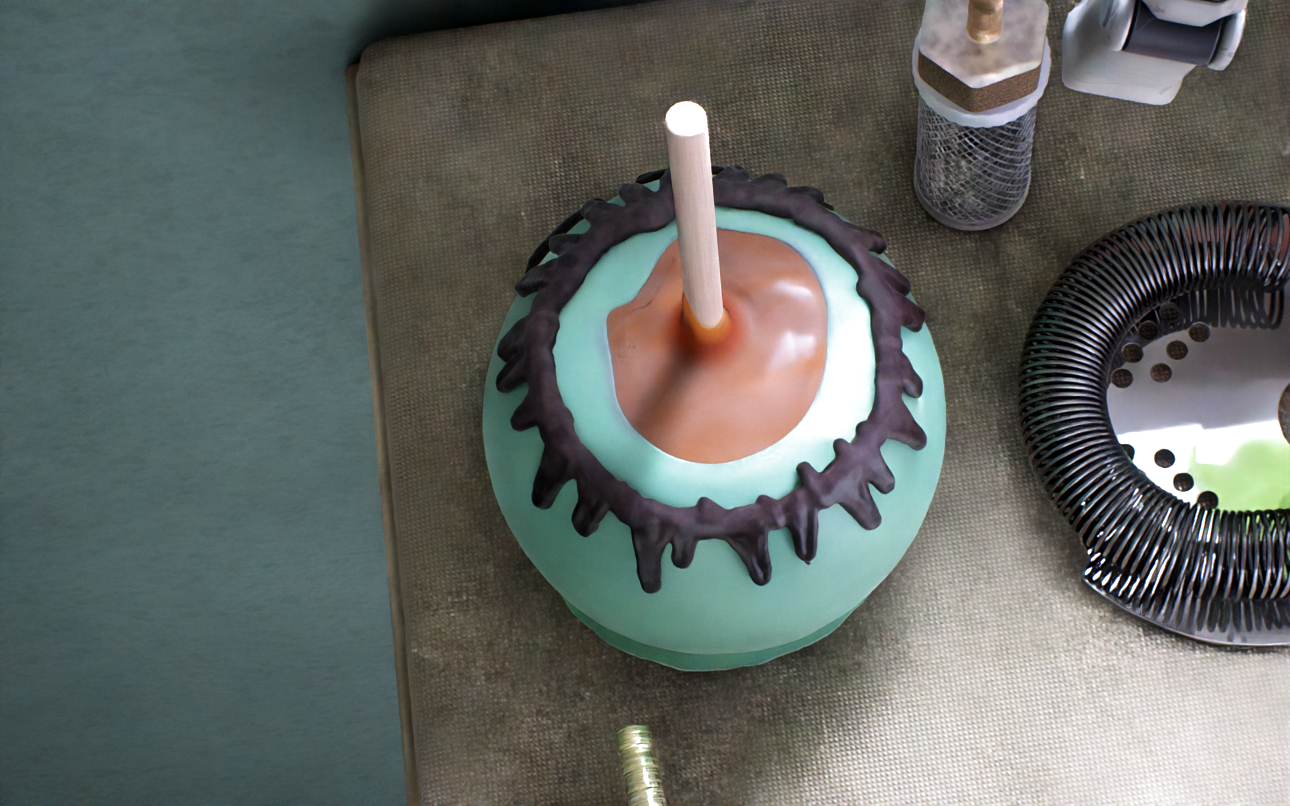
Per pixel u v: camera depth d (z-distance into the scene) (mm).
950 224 605
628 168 618
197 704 1052
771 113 621
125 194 703
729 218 524
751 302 518
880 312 519
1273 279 584
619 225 522
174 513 888
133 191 703
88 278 741
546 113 624
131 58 648
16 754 1080
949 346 598
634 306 518
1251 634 568
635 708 572
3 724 1047
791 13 630
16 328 762
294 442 850
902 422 518
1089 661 570
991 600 576
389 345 608
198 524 898
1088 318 576
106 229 718
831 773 565
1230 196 607
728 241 522
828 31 628
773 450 509
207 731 1081
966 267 604
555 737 571
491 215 616
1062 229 606
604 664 576
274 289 759
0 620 953
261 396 818
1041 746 565
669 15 632
